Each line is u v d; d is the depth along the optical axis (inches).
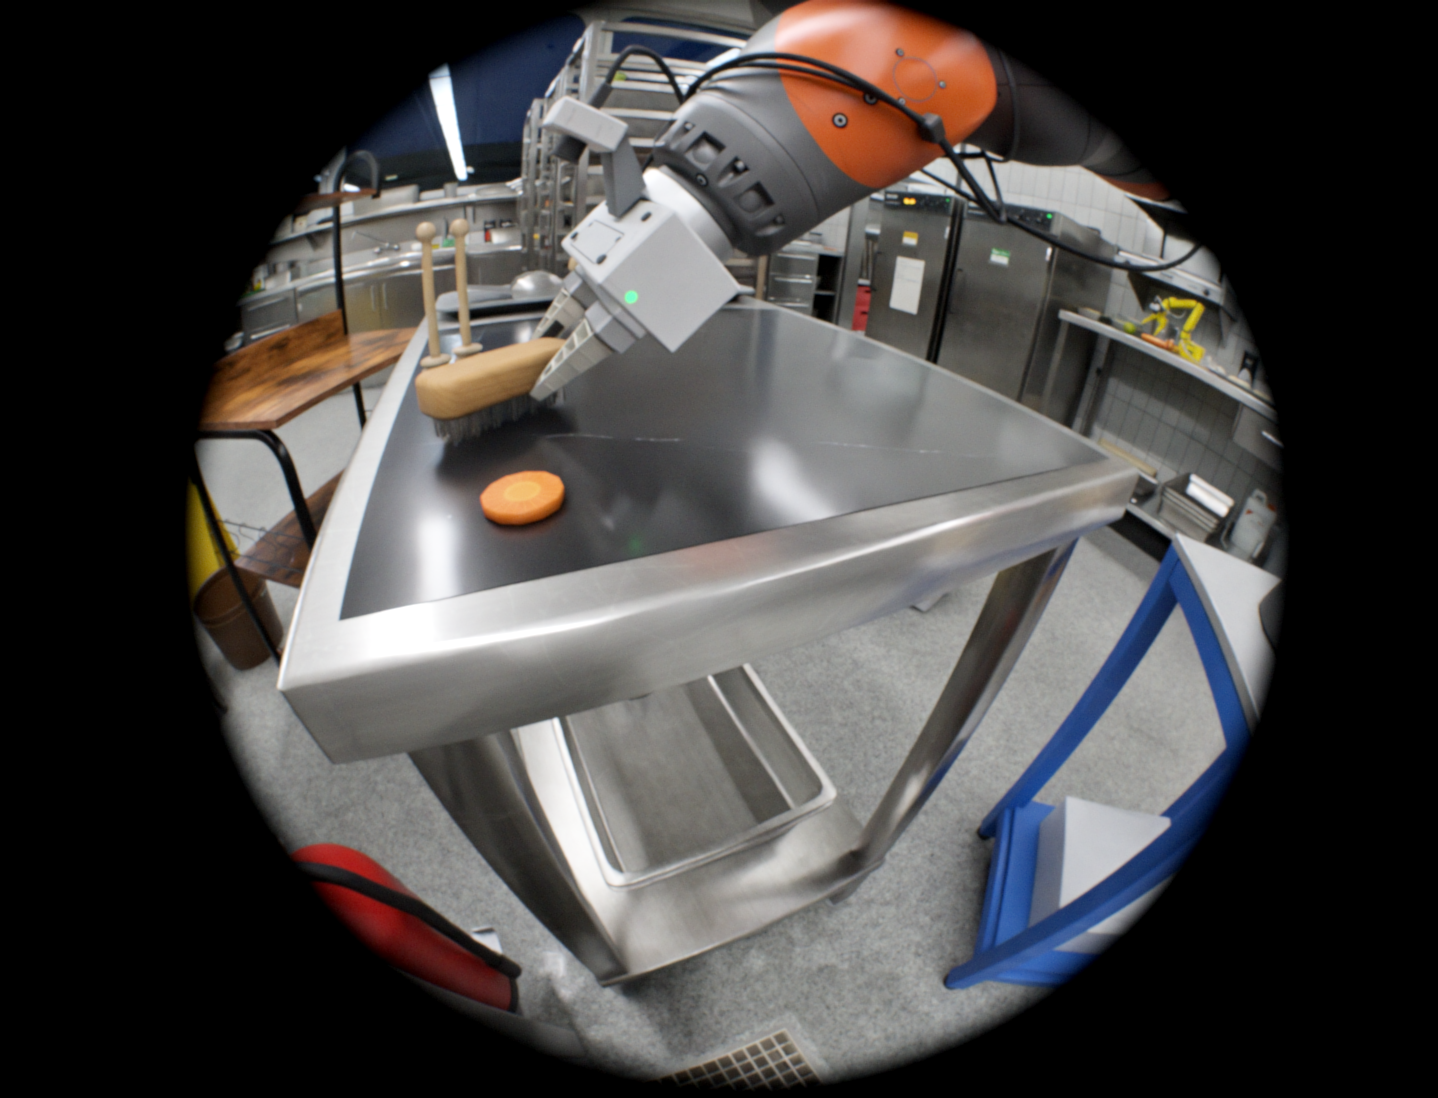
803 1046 21.11
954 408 13.43
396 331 40.17
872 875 32.27
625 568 6.30
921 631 55.85
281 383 27.47
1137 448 88.02
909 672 50.44
